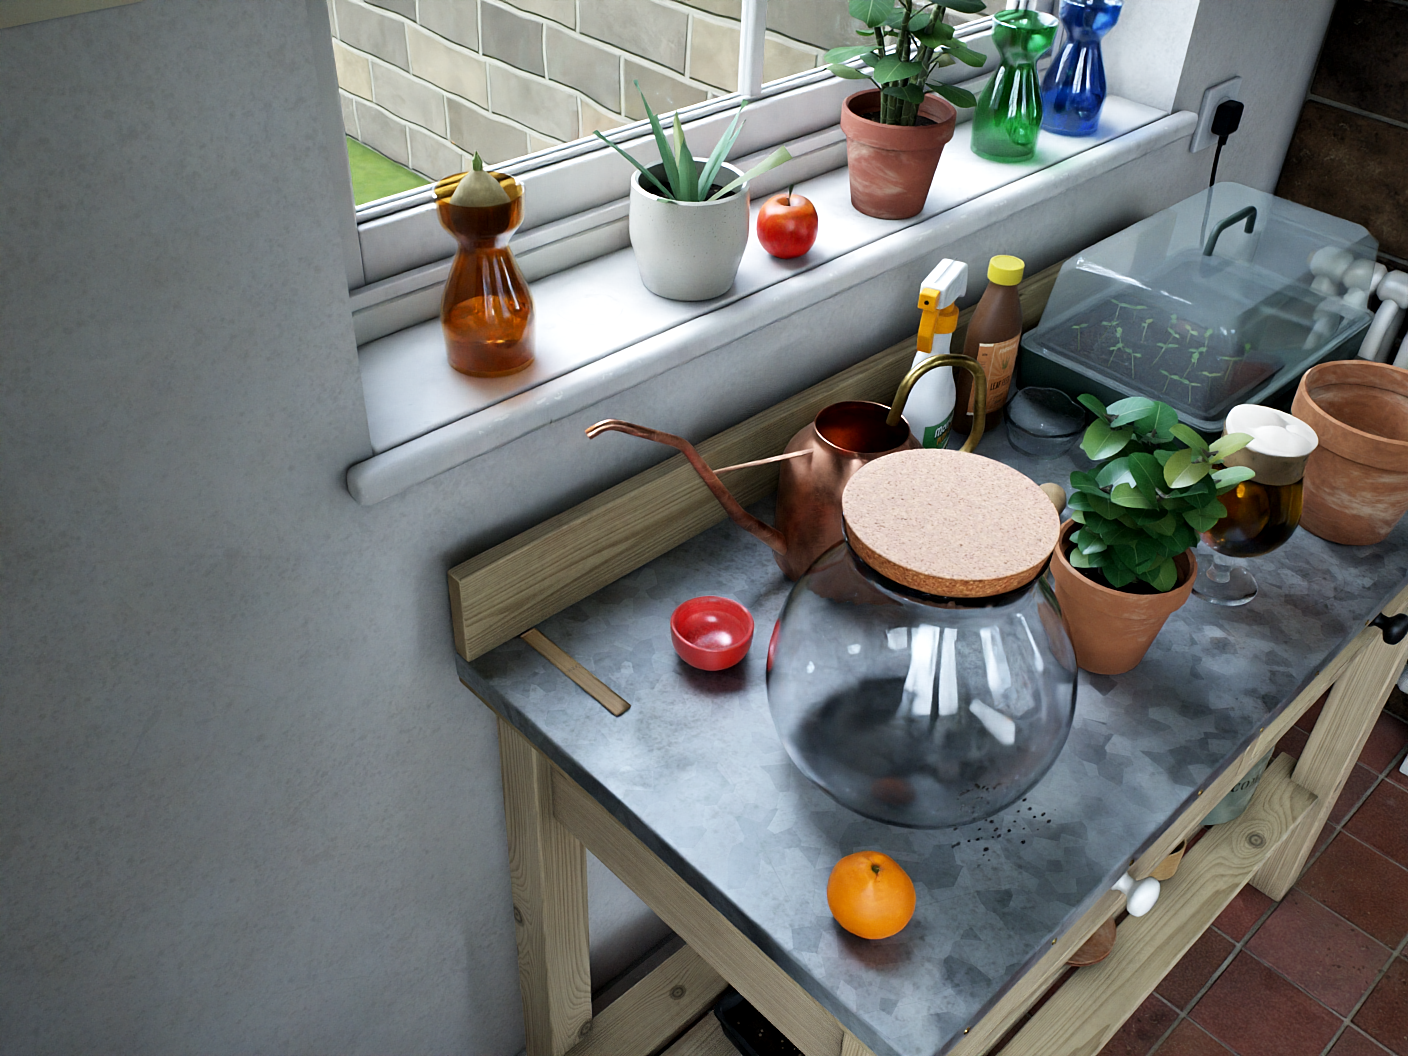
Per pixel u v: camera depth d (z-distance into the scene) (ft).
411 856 4.057
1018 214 4.824
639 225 3.727
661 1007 4.809
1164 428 3.425
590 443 3.732
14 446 2.533
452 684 3.804
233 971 3.720
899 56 4.055
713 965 3.465
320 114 2.658
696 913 3.412
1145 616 3.362
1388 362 6.394
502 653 3.566
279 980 3.886
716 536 4.014
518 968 4.847
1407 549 4.087
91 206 2.420
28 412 2.521
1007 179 4.670
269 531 3.069
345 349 2.977
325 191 2.749
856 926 2.817
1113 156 4.941
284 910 3.751
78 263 2.453
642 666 3.545
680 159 3.556
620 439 3.818
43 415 2.545
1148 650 3.669
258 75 2.528
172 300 2.622
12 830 2.955
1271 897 6.174
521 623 3.606
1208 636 3.726
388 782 3.809
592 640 3.621
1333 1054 5.553
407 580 3.470
